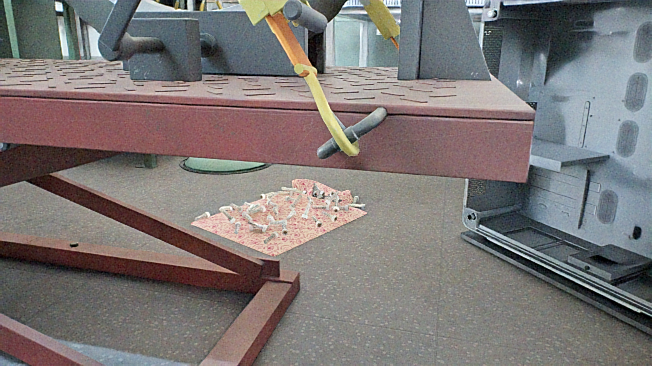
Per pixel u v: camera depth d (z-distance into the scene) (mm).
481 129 352
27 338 668
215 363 771
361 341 898
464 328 942
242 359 785
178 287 1087
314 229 1416
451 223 1494
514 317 982
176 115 414
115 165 2144
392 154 374
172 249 1286
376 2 909
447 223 1494
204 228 1426
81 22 4401
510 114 344
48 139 457
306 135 388
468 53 613
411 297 1056
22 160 613
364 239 1365
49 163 603
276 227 1418
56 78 576
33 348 670
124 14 445
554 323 963
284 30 336
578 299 1055
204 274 1082
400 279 1136
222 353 796
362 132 325
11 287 1079
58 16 4481
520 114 342
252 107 395
